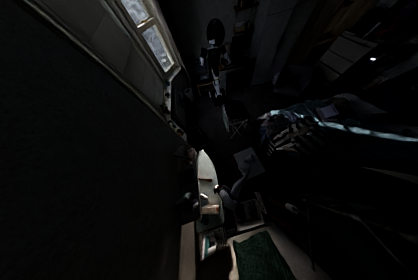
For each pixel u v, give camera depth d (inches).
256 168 59.24
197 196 40.84
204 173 57.62
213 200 51.30
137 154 24.99
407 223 24.44
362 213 24.80
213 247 39.11
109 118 21.07
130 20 67.14
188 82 129.36
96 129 18.73
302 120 59.34
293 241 46.93
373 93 87.33
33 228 13.22
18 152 13.18
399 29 84.04
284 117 79.40
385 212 24.99
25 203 13.00
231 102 86.04
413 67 85.12
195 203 36.09
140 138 27.02
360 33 91.28
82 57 20.68
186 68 107.16
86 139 17.33
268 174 85.64
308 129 55.52
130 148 23.59
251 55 119.02
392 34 84.29
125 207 20.46
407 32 83.30
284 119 71.55
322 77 118.43
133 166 23.33
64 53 18.79
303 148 56.16
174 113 86.52
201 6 89.12
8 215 12.43
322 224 30.47
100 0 58.01
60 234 14.40
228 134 106.22
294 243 48.05
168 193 33.56
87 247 16.07
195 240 47.23
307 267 38.32
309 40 124.98
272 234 56.32
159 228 27.58
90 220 16.36
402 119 75.84
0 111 13.21
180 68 106.61
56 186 14.41
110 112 21.58
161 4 64.61
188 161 43.59
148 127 31.09
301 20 95.13
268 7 83.90
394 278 21.82
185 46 106.15
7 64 14.54
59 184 14.58
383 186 29.46
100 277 17.22
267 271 33.94
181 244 36.17
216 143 102.18
